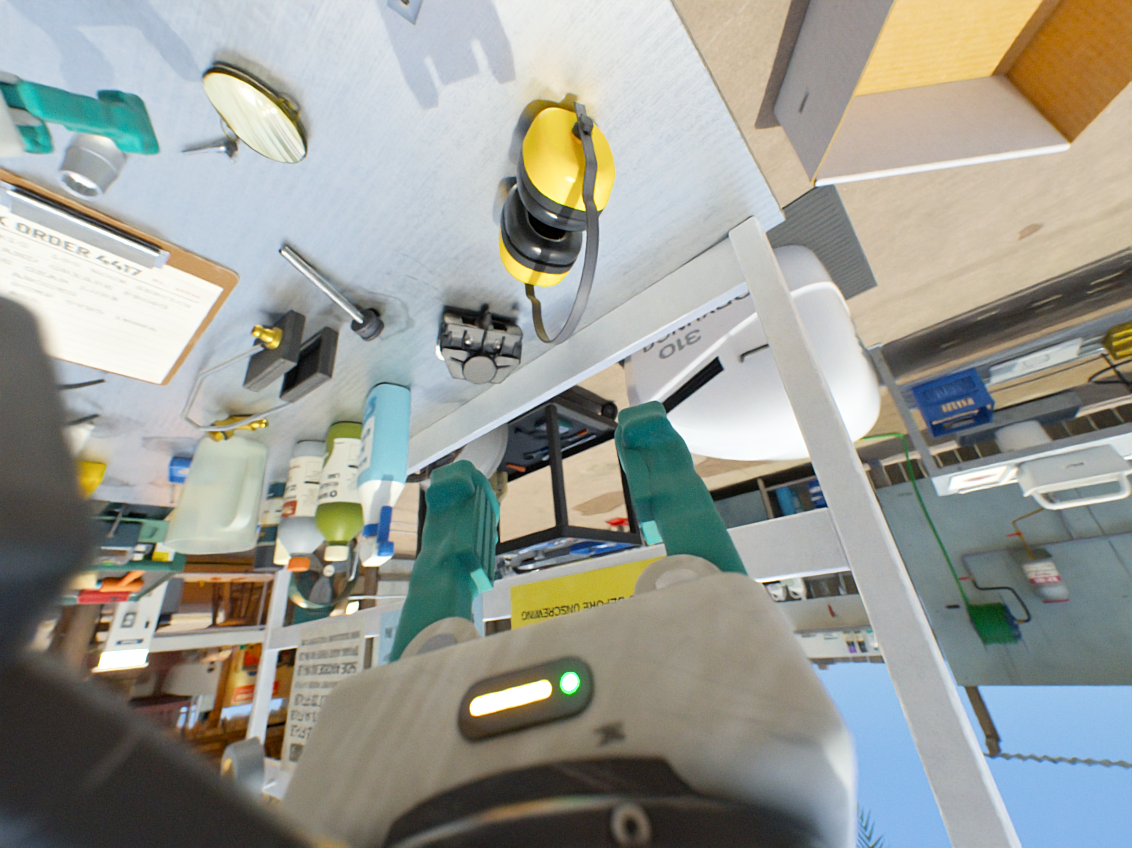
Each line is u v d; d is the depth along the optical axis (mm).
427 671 65
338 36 302
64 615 6954
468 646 67
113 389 649
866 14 793
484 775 51
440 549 116
